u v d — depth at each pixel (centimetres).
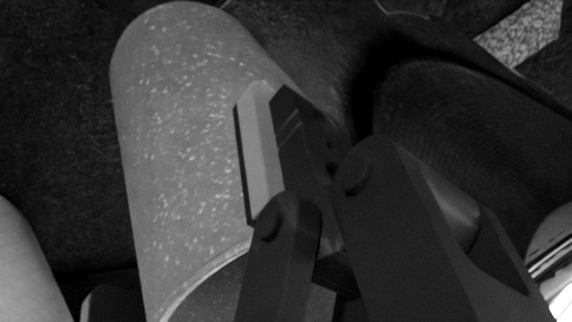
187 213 12.7
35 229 35.7
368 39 27.7
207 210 12.4
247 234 11.8
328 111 26.2
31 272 29.4
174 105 14.4
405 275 6.2
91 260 39.8
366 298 6.6
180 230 12.6
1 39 27.4
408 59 26.6
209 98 14.2
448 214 7.7
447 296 5.7
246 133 10.6
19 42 27.9
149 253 13.5
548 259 20.2
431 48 27.3
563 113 25.6
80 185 35.3
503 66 28.2
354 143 25.1
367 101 25.7
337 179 7.7
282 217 8.5
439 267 5.9
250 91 11.0
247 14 30.6
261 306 8.3
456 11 42.3
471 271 6.1
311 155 9.6
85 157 34.1
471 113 24.3
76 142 33.1
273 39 29.2
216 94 14.3
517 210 21.4
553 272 20.1
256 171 9.8
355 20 28.6
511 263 7.6
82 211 36.6
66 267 39.1
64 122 31.9
